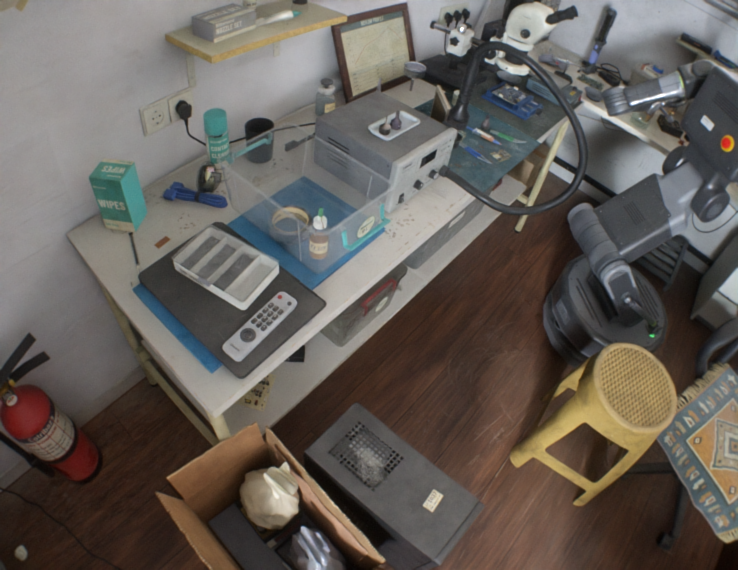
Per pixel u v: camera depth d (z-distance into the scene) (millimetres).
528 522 1403
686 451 1200
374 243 1078
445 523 1010
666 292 2190
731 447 1137
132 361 1482
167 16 886
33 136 796
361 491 1041
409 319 1886
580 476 1355
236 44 884
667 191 1297
